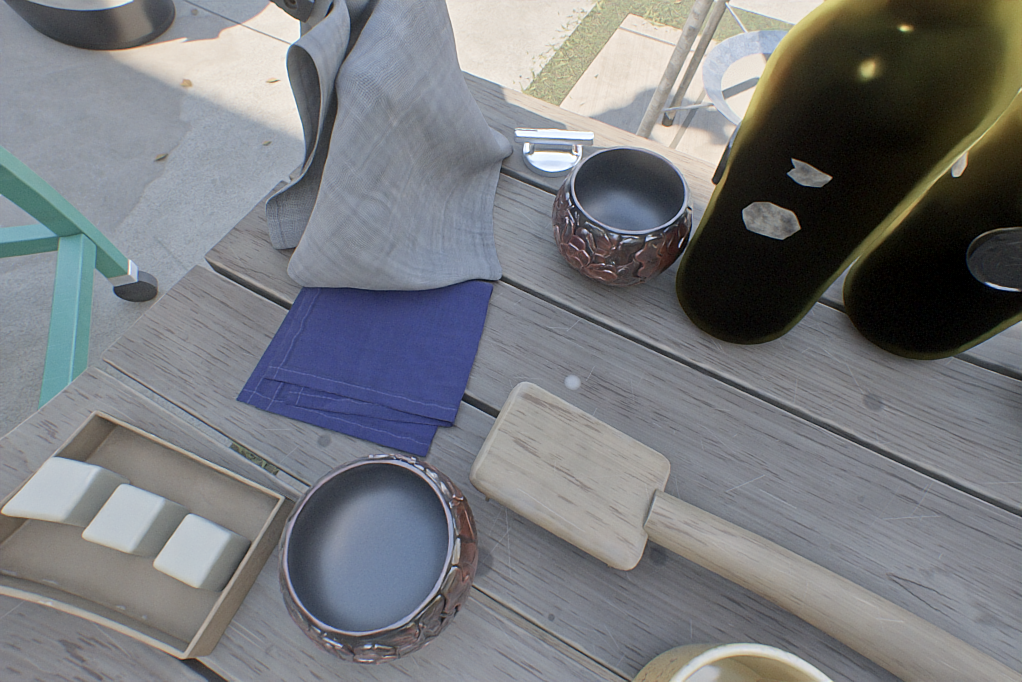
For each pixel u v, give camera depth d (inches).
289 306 14.51
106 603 10.68
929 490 12.08
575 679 10.28
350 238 12.17
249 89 54.94
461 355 13.25
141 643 10.47
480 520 11.62
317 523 10.78
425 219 14.01
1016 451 12.61
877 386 13.32
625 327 14.03
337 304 13.96
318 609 10.11
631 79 56.70
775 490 12.02
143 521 10.29
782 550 10.04
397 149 11.94
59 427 12.51
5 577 10.76
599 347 13.68
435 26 11.90
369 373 13.06
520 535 11.49
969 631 10.86
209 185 48.61
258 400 12.82
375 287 13.34
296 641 10.51
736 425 12.73
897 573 11.24
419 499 11.32
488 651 10.48
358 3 11.01
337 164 11.35
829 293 14.58
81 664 10.37
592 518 10.11
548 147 16.38
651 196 15.05
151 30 57.65
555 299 14.48
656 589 11.04
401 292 14.12
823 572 9.95
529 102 18.10
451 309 13.89
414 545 11.05
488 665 10.37
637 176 14.87
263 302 14.19
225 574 10.51
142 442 12.19
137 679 10.22
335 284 13.39
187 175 49.15
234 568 10.75
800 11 62.90
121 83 54.87
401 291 14.13
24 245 35.39
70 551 11.12
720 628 10.71
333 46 10.35
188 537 10.16
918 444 12.62
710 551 9.94
